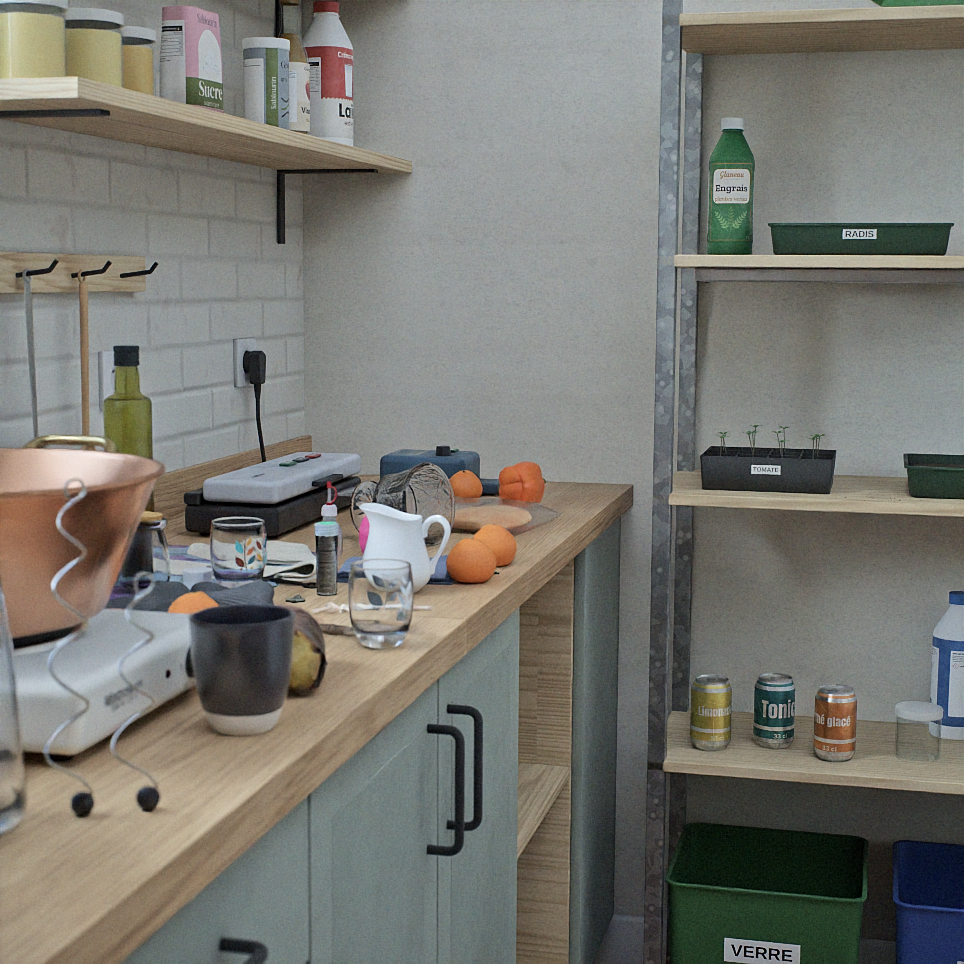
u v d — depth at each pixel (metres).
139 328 2.346
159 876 1.003
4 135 1.969
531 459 2.939
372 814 1.503
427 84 2.901
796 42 2.618
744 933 2.604
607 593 2.792
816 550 2.837
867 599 2.827
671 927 2.640
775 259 2.462
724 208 2.651
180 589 1.803
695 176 2.778
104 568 1.311
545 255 2.888
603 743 2.810
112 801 1.131
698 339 2.842
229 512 2.260
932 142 2.710
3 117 1.870
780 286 2.797
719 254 2.664
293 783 1.233
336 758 1.330
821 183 2.760
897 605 2.816
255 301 2.776
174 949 1.081
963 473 2.489
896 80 2.711
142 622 1.404
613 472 2.906
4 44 1.773
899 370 2.767
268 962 1.254
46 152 2.068
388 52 2.911
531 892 2.648
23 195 2.017
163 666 1.330
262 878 1.235
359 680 1.476
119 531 1.306
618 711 2.958
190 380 2.527
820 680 2.863
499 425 2.946
